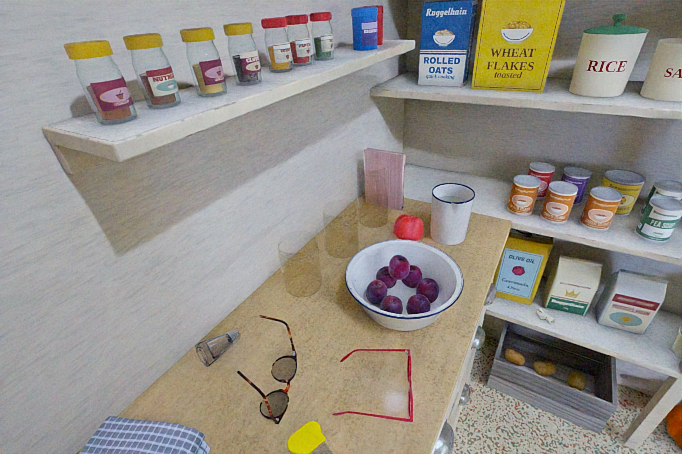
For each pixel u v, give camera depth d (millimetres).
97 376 568
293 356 685
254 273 847
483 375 1585
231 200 724
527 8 868
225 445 562
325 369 666
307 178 940
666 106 790
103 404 589
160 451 496
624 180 1047
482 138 1300
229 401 623
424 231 1026
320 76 621
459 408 1379
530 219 1100
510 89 976
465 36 978
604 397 1349
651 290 1110
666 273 1216
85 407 563
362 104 1099
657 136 1039
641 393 1476
